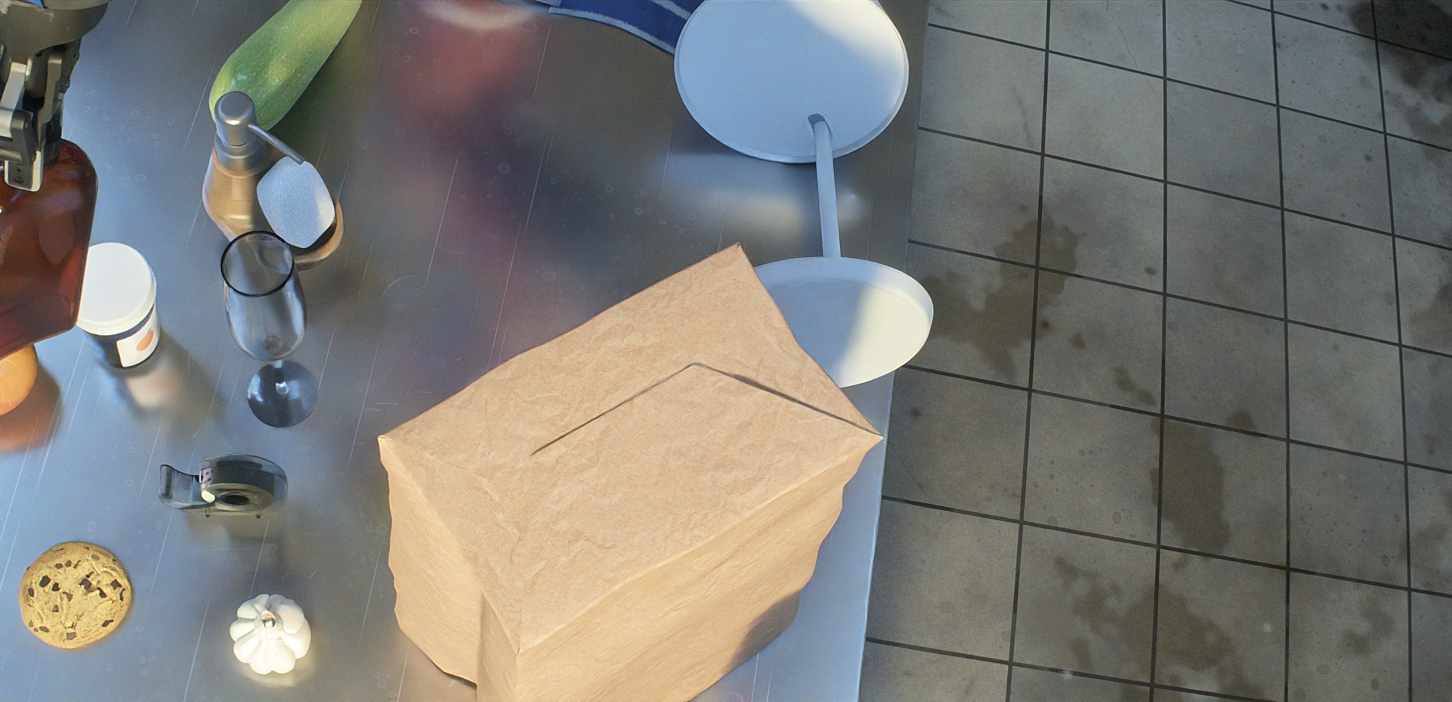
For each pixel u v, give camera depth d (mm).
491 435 985
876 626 2211
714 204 1493
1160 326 2477
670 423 1002
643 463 989
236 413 1344
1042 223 2526
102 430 1321
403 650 1280
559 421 995
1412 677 2282
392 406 1367
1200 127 2654
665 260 1461
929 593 2242
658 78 1544
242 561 1291
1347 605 2318
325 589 1292
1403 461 2437
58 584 1247
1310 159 2661
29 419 1315
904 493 2301
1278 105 2701
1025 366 2414
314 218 1335
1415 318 2555
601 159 1497
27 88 875
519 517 967
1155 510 2342
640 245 1464
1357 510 2388
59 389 1330
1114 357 2442
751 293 1051
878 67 1445
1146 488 2356
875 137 1549
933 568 2258
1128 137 2622
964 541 2282
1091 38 2701
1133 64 2690
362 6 1535
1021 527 2303
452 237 1442
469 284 1425
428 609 1147
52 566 1253
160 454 1319
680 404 1009
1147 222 2556
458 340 1401
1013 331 2437
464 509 964
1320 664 2272
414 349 1392
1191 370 2451
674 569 991
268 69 1383
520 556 955
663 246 1467
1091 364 2431
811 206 1506
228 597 1277
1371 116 2724
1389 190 2660
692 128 1525
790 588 1204
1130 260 2520
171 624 1261
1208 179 2610
